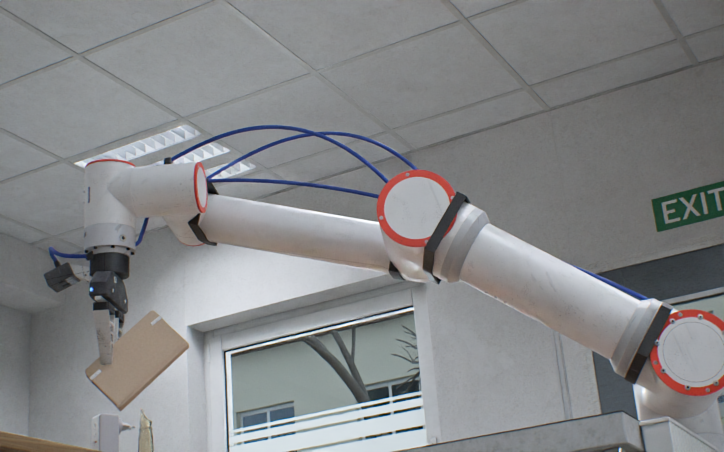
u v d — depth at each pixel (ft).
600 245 14.879
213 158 16.343
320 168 16.915
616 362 5.353
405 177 5.643
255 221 6.235
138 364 5.886
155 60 13.787
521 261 5.481
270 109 15.133
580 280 5.434
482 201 15.876
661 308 5.273
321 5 12.975
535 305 5.459
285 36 13.516
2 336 18.690
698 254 14.200
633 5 13.476
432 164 16.422
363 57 14.074
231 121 15.357
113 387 5.824
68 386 18.546
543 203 15.427
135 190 6.006
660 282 14.332
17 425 18.515
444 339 15.577
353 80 14.596
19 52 13.393
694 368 5.169
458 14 13.338
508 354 15.075
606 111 15.356
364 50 13.944
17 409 18.598
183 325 17.769
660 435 3.733
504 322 15.226
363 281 16.492
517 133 15.905
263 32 13.378
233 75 14.252
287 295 16.997
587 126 15.428
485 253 5.516
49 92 14.290
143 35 13.263
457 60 14.335
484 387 15.109
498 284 5.509
